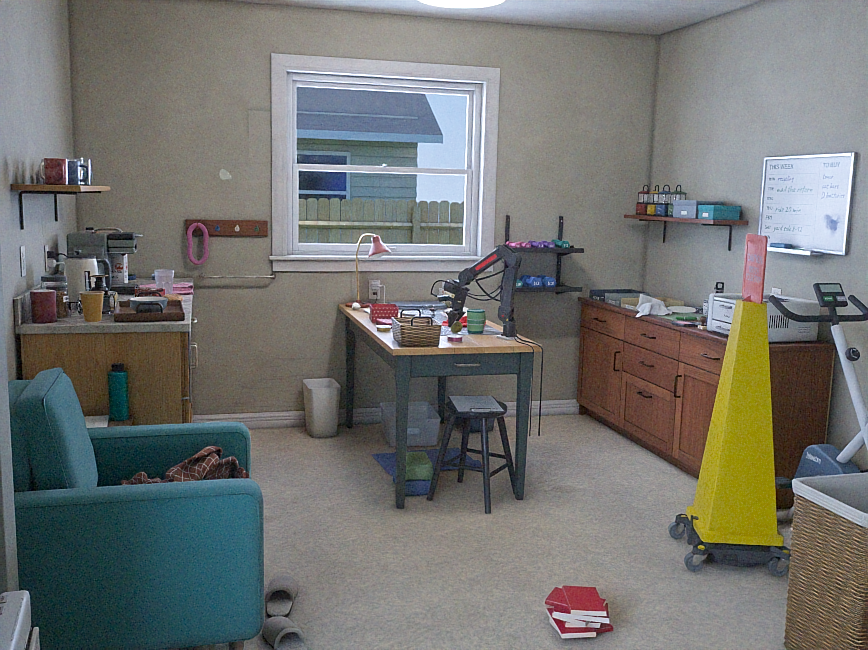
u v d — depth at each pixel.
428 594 3.070
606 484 4.295
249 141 4.891
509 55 5.207
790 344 3.911
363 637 2.763
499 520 3.785
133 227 4.801
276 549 3.423
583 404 5.548
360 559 3.349
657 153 5.484
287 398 5.180
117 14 4.612
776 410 3.919
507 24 5.174
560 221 5.439
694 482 4.359
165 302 3.379
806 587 2.649
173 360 3.285
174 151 4.795
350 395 5.178
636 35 5.399
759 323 3.267
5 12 3.058
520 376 3.934
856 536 2.443
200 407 5.052
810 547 2.625
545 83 5.293
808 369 3.930
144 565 2.326
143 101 4.713
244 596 2.416
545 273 5.489
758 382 3.279
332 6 4.816
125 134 4.715
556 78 5.307
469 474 4.398
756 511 3.306
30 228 3.440
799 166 4.175
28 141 3.431
